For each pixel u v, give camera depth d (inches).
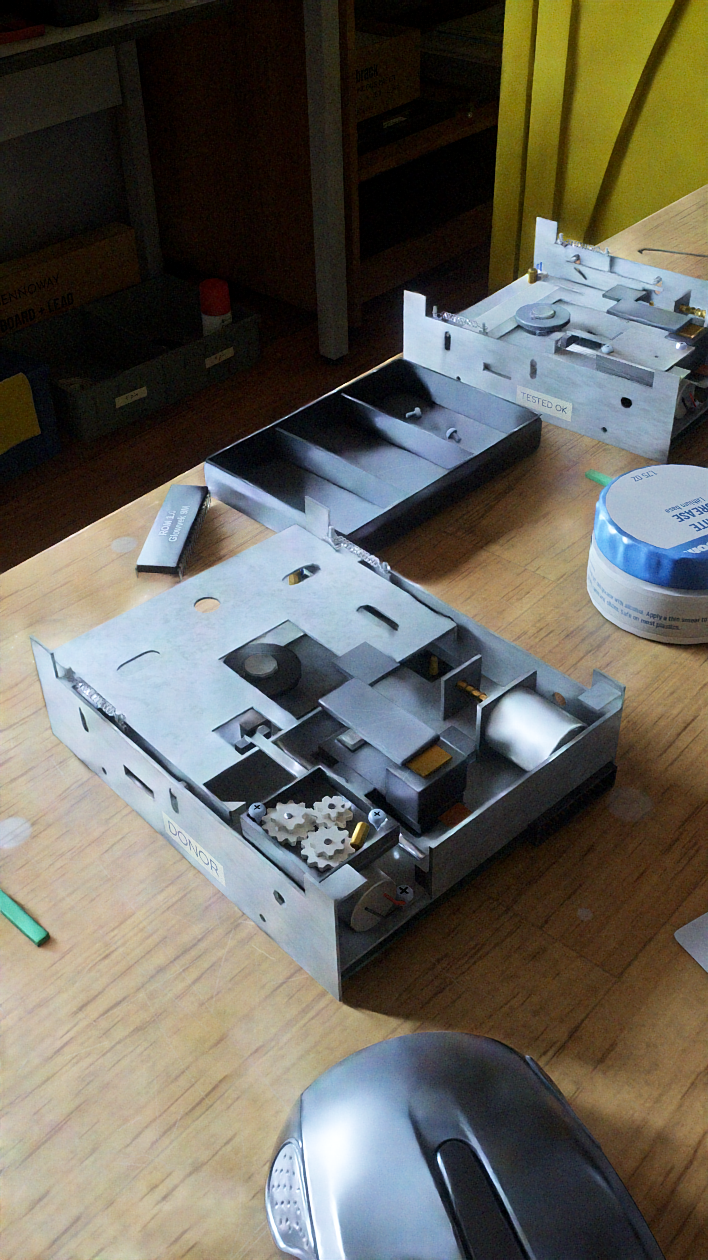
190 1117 10.75
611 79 62.72
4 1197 10.23
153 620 14.38
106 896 12.65
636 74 61.77
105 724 13.05
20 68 57.90
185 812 12.43
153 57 88.26
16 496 74.14
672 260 24.74
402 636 14.04
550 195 67.59
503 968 11.86
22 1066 11.17
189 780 12.44
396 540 17.42
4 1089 11.00
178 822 12.71
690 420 18.91
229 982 11.81
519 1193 8.68
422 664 15.10
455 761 12.43
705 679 15.00
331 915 10.86
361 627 14.19
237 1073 11.07
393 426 19.09
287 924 11.72
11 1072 11.13
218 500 18.33
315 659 14.76
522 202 69.43
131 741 12.79
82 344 87.69
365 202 110.34
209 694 13.36
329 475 18.43
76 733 13.89
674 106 62.13
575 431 19.60
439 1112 9.15
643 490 15.79
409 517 17.30
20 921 12.32
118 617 14.44
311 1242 8.76
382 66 88.35
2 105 80.42
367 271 88.27
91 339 87.02
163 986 11.80
